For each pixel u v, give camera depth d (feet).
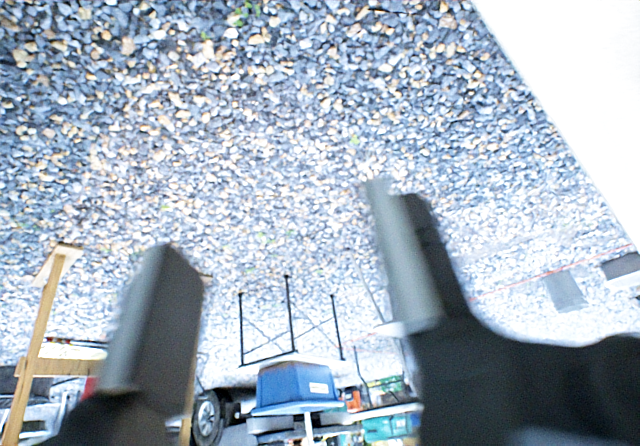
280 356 6.569
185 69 3.232
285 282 7.256
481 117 4.181
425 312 0.183
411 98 3.812
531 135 4.536
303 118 3.890
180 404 0.262
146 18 2.834
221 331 10.155
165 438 0.246
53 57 2.988
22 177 4.129
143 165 4.201
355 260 7.143
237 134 4.001
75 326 8.552
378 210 0.238
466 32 3.231
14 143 3.722
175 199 4.830
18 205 4.557
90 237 5.386
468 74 3.632
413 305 0.187
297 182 4.830
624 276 8.477
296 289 8.139
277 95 3.597
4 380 10.503
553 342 0.166
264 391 6.857
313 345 13.021
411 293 0.192
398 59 3.403
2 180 4.163
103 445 0.197
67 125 3.584
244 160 4.328
